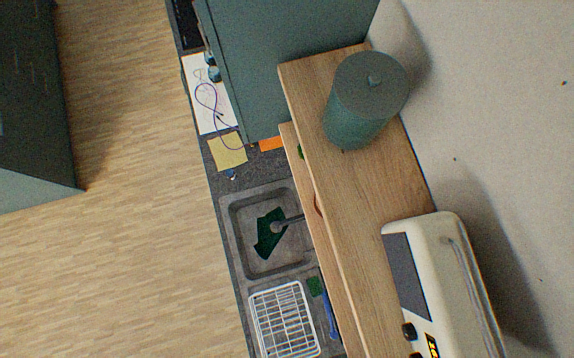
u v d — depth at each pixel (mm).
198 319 2348
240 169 1677
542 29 307
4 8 2173
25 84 2171
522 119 357
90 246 2458
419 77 532
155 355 2289
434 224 431
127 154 2632
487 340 366
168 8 1899
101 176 2586
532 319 427
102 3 2965
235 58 629
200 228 2501
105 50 2852
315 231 905
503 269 457
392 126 628
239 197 1640
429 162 574
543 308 403
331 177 603
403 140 622
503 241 441
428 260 421
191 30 1859
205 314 2356
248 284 1542
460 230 431
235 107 834
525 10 319
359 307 550
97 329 2323
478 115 422
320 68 656
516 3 326
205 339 2317
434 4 447
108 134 2669
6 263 2420
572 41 283
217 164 1680
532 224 383
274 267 1747
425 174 600
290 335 1498
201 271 2426
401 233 456
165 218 2515
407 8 512
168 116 2714
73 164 2582
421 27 490
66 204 2530
